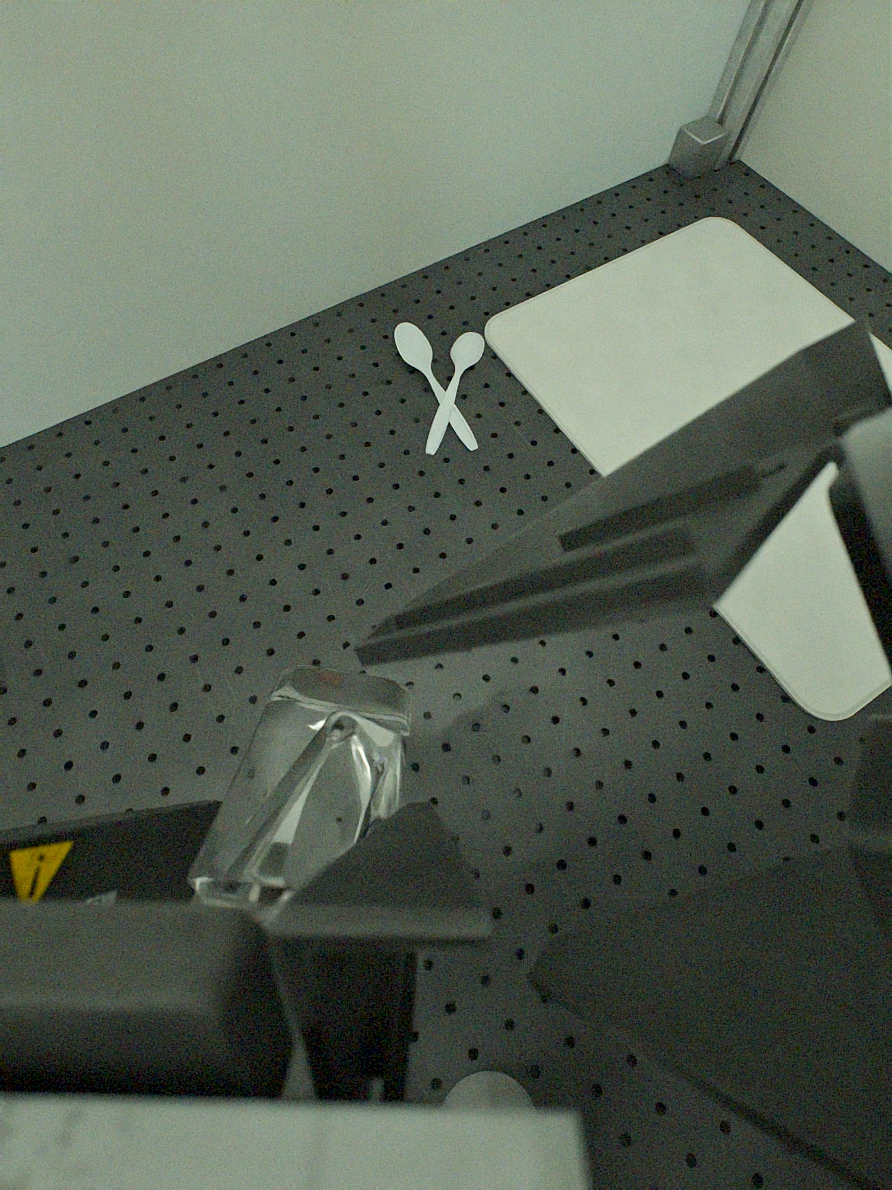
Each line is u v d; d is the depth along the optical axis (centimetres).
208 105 31.8
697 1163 26.2
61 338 37.9
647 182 55.2
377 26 33.1
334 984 5.0
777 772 33.2
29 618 36.8
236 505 40.3
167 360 43.7
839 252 51.3
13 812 32.1
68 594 37.5
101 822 9.3
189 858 11.9
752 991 8.8
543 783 32.9
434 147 41.3
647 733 34.1
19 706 34.5
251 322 45.1
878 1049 7.3
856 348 8.3
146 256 36.6
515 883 30.8
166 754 33.4
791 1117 7.1
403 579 38.0
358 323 47.5
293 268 43.2
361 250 45.2
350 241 44.0
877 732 6.2
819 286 49.6
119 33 27.5
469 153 43.3
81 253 34.4
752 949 9.4
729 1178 26.0
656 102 49.2
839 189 50.4
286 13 30.3
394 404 44.0
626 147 51.6
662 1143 26.5
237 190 36.3
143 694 34.8
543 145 46.5
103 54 27.8
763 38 46.5
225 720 34.2
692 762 33.4
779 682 35.2
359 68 34.4
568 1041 28.7
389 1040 6.3
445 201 45.7
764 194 54.6
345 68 34.0
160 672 35.4
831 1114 6.9
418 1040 28.0
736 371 45.1
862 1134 6.6
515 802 32.5
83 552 38.7
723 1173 26.1
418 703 34.7
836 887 9.8
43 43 26.4
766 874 10.7
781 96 50.6
